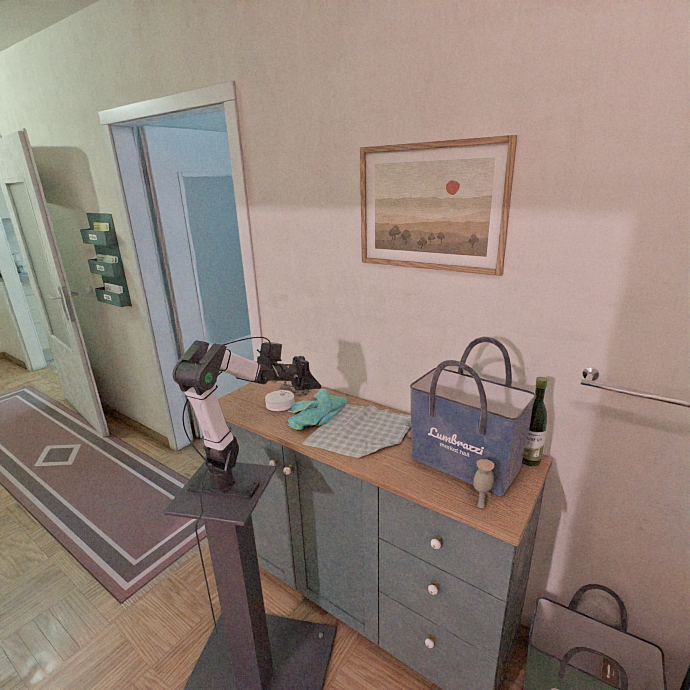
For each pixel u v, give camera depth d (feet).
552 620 4.866
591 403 4.076
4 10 6.595
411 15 3.923
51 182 9.042
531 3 3.385
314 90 4.743
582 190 3.579
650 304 3.554
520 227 3.951
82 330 10.540
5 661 5.376
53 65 7.604
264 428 5.087
